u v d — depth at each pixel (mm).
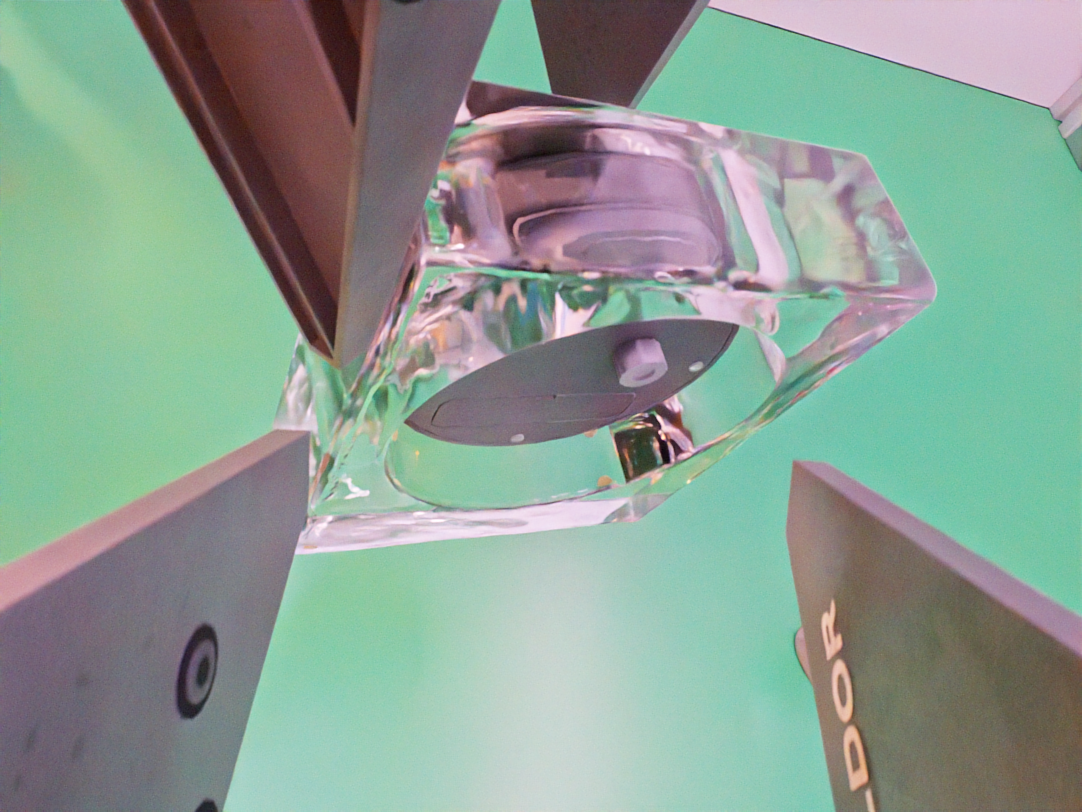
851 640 80
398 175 75
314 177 93
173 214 392
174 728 67
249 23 81
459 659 323
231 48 86
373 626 320
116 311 358
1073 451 488
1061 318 554
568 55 145
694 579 371
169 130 418
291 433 100
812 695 358
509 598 341
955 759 60
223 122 91
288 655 306
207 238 391
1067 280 579
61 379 335
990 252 570
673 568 371
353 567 330
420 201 86
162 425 337
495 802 300
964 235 572
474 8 61
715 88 577
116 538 57
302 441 99
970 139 642
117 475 322
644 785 318
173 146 414
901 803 68
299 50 79
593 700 329
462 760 304
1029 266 575
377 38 53
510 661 328
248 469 81
